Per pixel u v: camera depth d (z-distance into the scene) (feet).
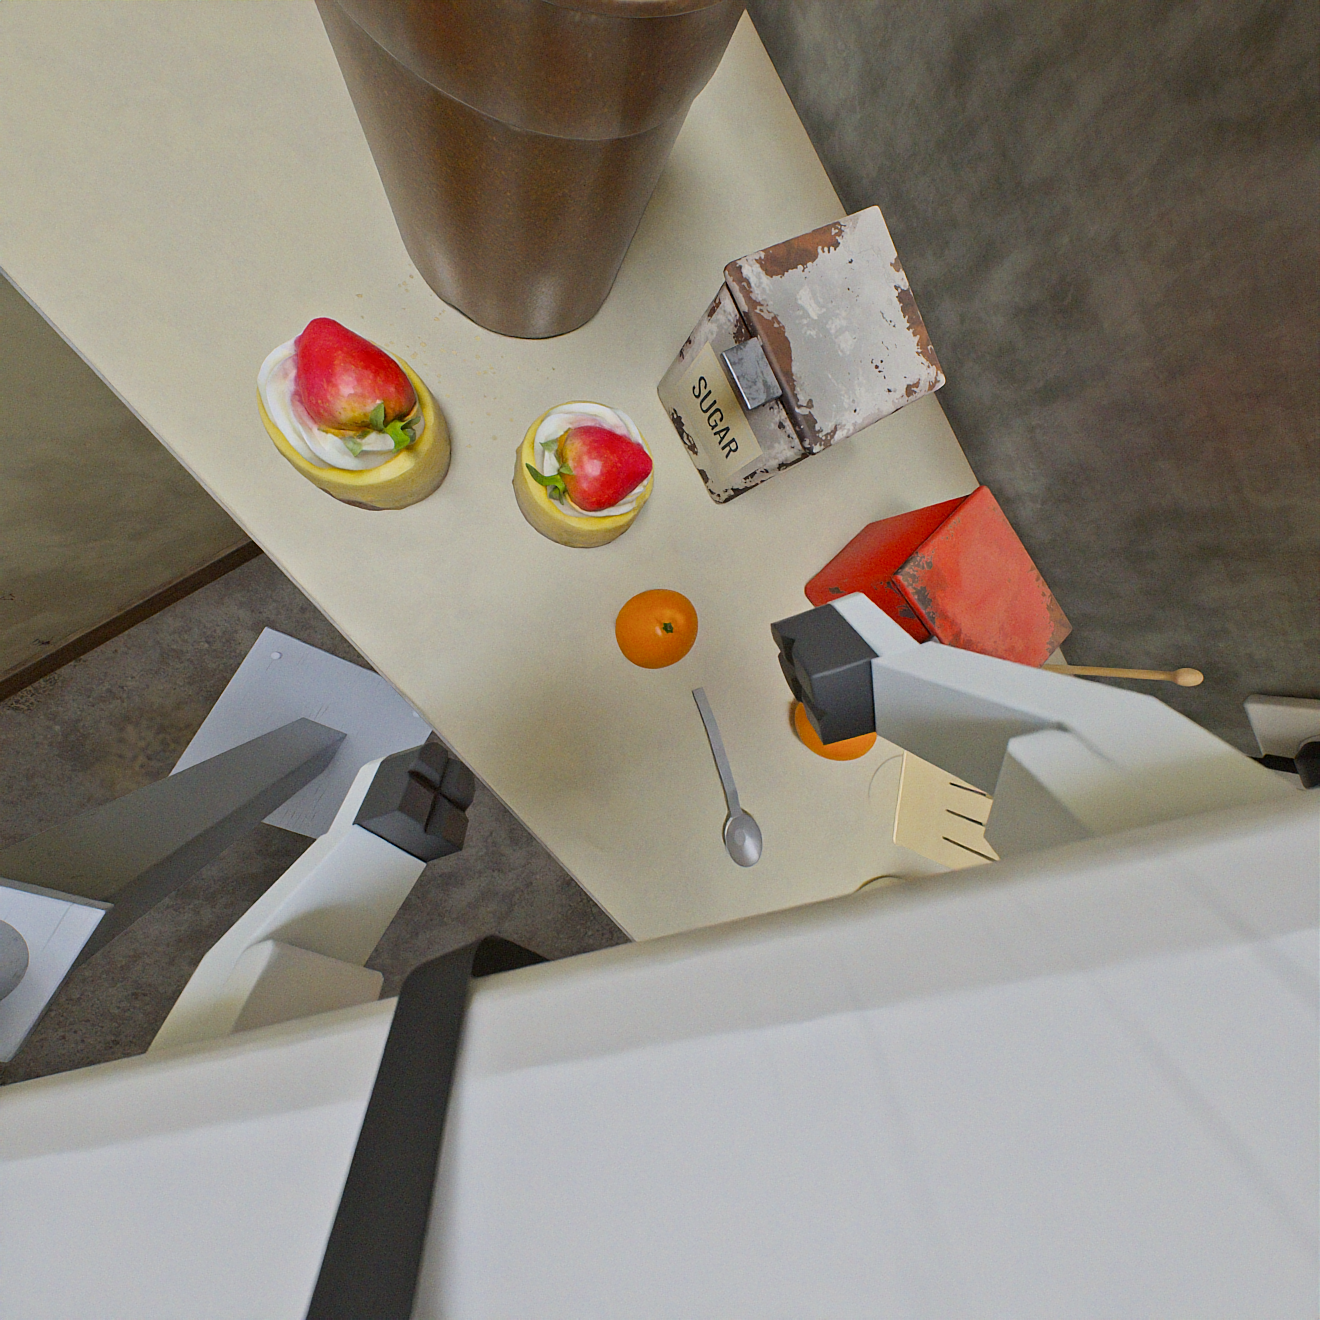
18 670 2.573
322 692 3.220
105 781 2.928
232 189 0.688
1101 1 0.616
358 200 0.736
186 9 0.661
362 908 0.239
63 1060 2.945
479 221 0.567
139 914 1.561
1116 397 0.858
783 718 1.028
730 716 0.988
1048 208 0.771
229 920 3.168
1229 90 0.588
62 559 2.060
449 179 0.520
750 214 0.936
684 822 0.970
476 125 0.450
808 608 1.031
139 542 2.280
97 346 0.653
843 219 0.638
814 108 0.925
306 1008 0.192
